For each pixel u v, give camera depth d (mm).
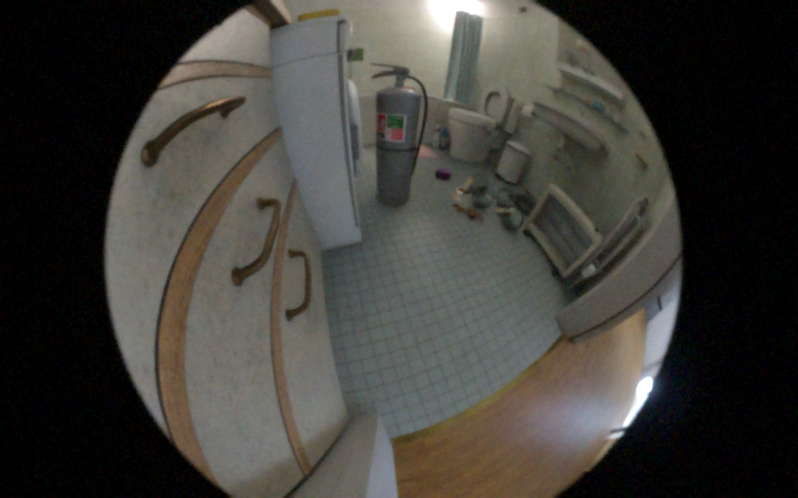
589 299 387
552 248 731
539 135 917
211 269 93
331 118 341
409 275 700
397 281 681
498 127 1189
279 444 75
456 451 294
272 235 161
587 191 679
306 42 144
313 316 356
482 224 876
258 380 108
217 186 109
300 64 191
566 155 752
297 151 379
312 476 74
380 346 529
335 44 174
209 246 94
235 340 101
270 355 149
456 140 1304
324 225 627
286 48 136
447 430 351
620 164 297
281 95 238
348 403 405
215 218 102
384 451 214
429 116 1498
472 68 1039
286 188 323
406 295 647
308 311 333
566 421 237
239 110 111
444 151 1624
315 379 242
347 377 459
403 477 235
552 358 457
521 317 587
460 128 1157
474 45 768
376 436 224
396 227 861
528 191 1280
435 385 452
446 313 607
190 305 61
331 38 156
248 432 54
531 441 245
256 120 163
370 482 77
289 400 138
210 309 82
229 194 124
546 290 663
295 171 423
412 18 680
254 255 174
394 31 864
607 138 313
